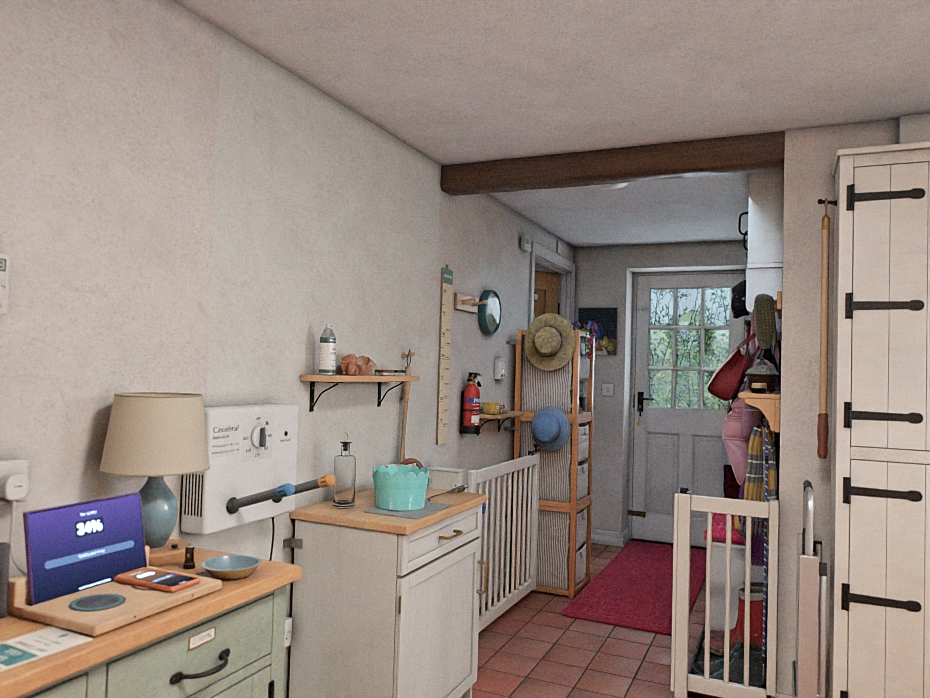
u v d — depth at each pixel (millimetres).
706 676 2680
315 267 2418
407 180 2995
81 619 1187
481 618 3260
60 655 1090
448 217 3364
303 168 2350
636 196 3752
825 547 2569
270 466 2075
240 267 2085
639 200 3838
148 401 1563
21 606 1240
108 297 1680
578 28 1929
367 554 2188
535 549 3914
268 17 1919
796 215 2653
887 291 2288
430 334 3210
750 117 2555
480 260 3724
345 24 1945
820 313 2607
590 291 5309
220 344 2016
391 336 2892
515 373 4233
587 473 4186
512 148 2997
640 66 2157
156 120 1800
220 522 1894
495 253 3914
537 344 3943
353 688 2189
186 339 1901
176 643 1309
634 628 3486
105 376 1675
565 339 3967
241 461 1963
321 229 2446
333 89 2410
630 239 4974
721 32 1927
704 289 5196
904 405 2256
